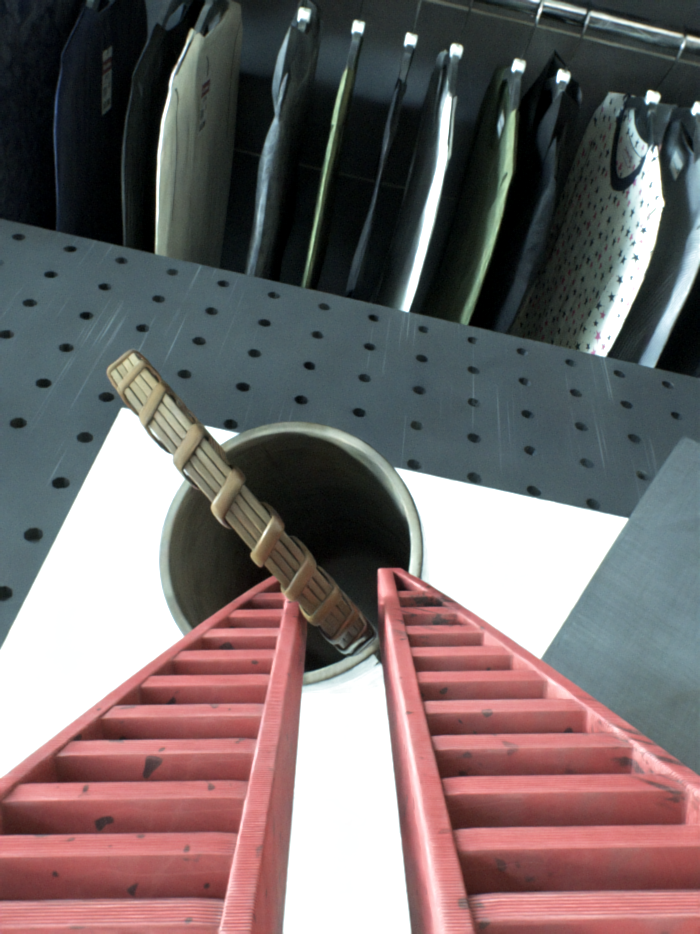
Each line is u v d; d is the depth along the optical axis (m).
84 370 0.669
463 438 0.698
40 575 0.518
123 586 0.524
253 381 0.700
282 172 0.964
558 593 0.590
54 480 0.580
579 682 0.536
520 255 0.942
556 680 0.110
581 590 0.596
